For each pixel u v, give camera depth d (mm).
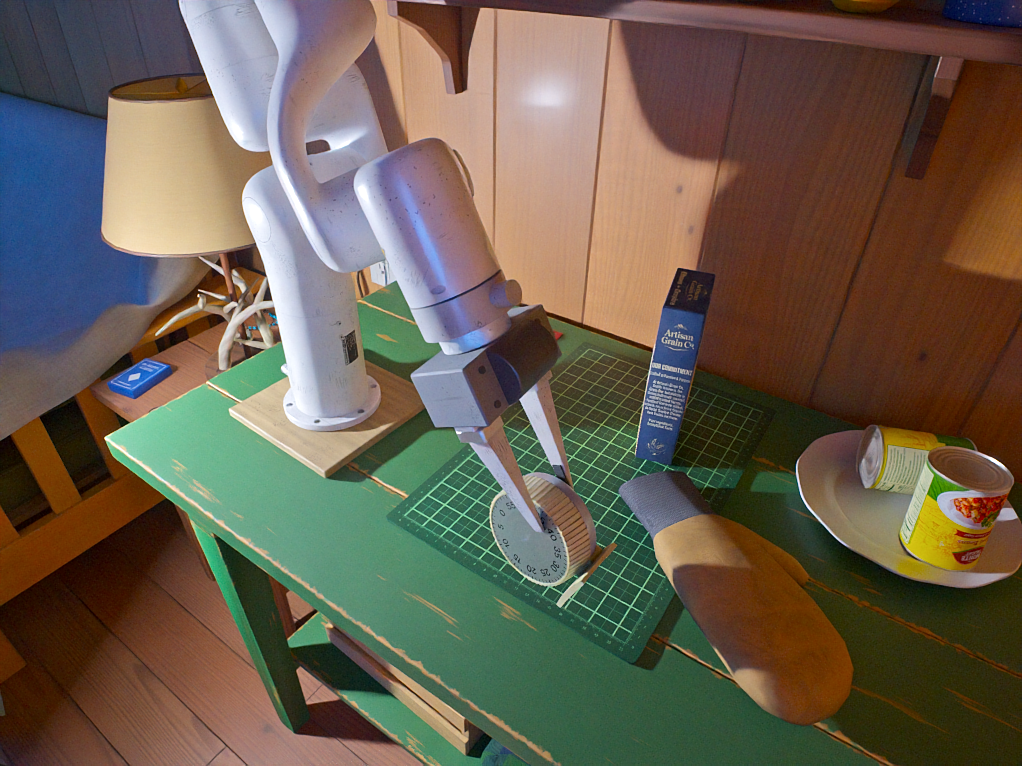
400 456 778
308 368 758
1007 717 521
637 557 655
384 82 1053
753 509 715
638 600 613
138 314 1248
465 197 441
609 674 554
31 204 1655
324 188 492
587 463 769
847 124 703
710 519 645
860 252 761
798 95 717
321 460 752
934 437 696
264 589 1003
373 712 1076
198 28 593
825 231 771
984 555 644
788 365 883
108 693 1288
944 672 555
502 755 933
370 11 493
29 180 1677
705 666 561
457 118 1004
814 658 520
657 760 495
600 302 1016
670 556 610
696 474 757
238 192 930
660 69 792
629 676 552
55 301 1417
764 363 902
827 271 792
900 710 527
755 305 869
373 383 863
